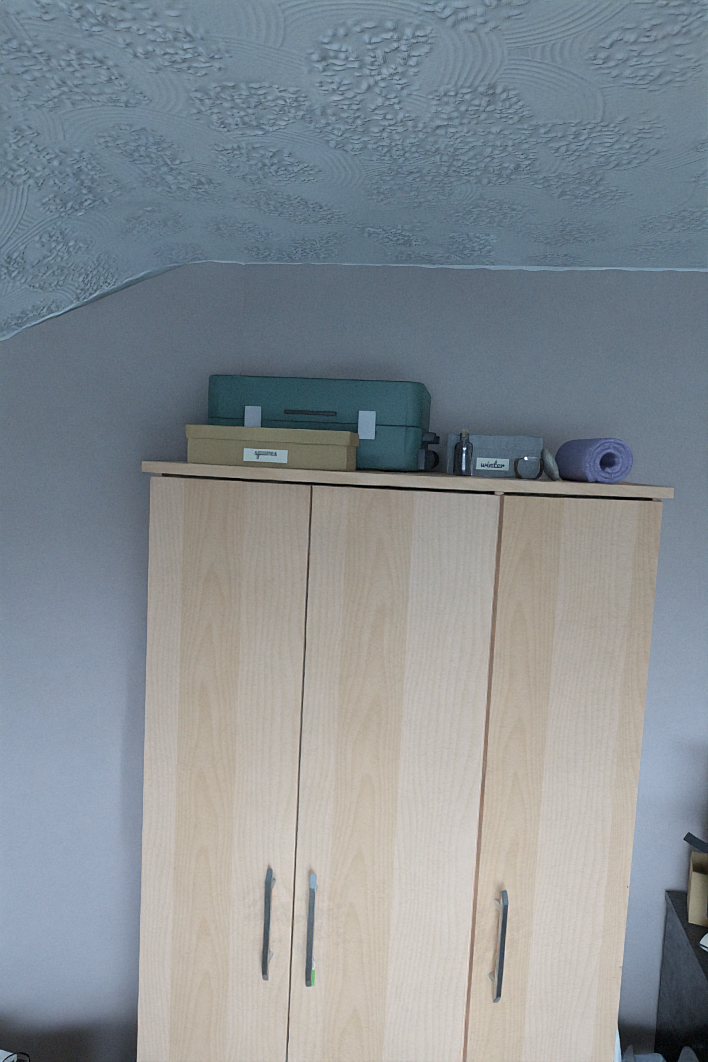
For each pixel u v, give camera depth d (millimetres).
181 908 1611
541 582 1487
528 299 1975
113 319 1877
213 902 1595
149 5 888
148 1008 1649
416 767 1509
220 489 1514
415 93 1069
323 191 1485
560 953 1590
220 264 2031
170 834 1602
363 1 860
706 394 1933
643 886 2066
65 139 1266
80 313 1829
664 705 2016
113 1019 2077
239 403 1713
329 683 1514
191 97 1115
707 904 1767
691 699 2004
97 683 1950
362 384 1669
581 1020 1622
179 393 2000
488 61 974
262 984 1593
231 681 1545
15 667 1825
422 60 980
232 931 1593
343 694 1512
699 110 1078
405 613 1483
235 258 2024
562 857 1566
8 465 1768
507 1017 1573
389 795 1519
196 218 1696
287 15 894
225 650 1542
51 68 1050
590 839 1579
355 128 1188
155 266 1918
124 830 2037
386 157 1299
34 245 1528
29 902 1905
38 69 1051
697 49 925
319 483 2070
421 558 1470
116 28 936
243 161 1351
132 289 1897
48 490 1828
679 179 1335
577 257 1863
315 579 1500
